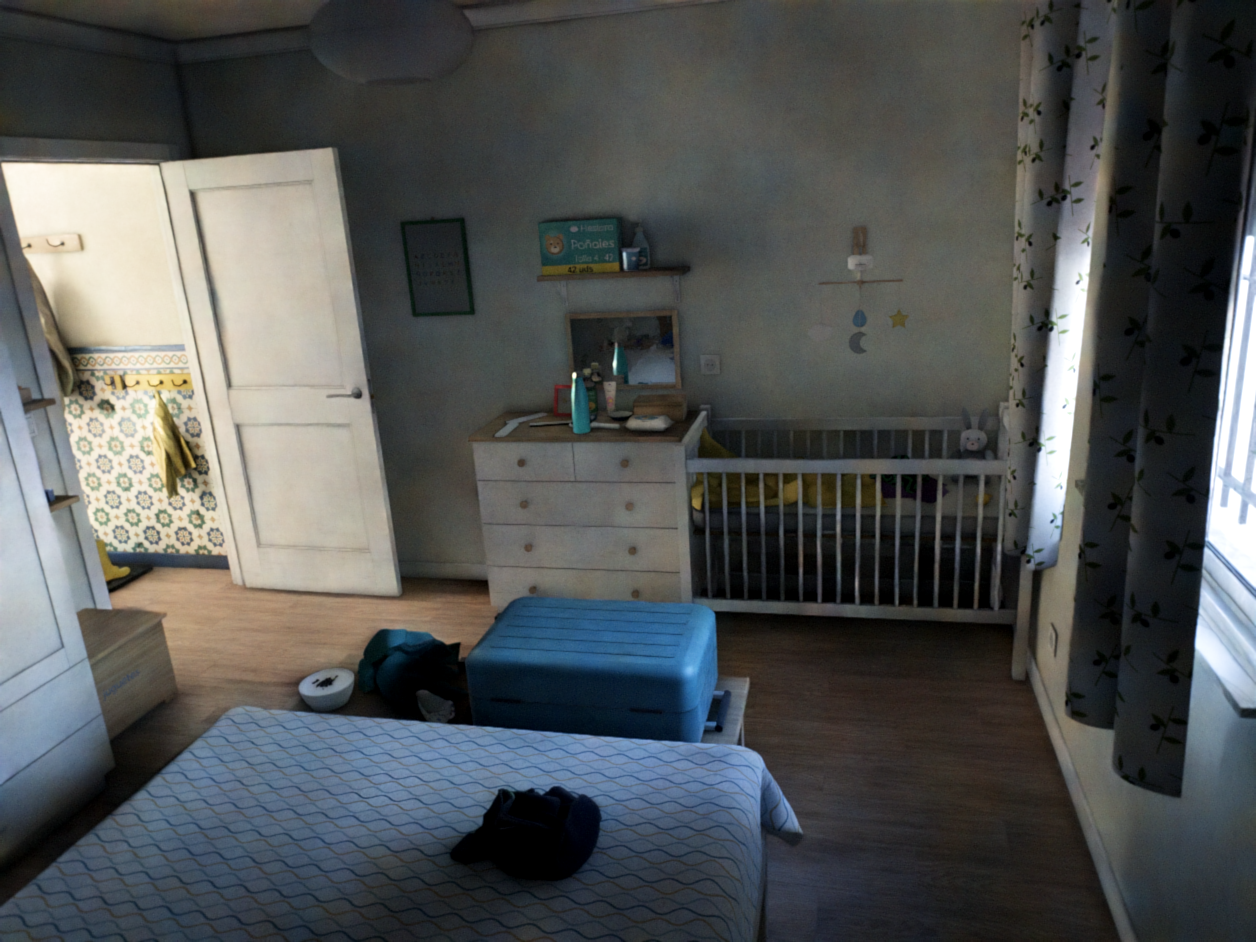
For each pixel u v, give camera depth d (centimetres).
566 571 390.1
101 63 369.5
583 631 239.2
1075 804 263.1
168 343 454.5
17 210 452.2
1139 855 208.1
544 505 383.3
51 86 346.6
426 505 447.3
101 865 186.4
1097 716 168.2
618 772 205.2
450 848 184.6
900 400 379.6
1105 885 231.6
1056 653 294.0
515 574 396.4
